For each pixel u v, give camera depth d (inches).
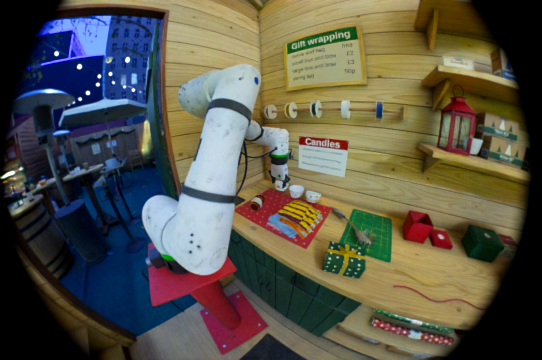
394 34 13.07
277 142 27.41
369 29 15.51
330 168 29.99
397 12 10.52
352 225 20.52
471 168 9.86
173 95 20.82
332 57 22.04
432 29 6.95
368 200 25.61
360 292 10.70
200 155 10.06
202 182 9.39
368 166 24.30
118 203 84.70
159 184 125.09
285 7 23.31
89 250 30.08
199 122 26.01
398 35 12.69
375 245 16.62
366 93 20.81
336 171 29.19
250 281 31.84
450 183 13.25
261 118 38.98
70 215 25.13
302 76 27.62
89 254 29.62
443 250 10.58
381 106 17.06
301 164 34.89
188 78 21.95
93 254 31.37
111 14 7.75
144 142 171.21
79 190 85.32
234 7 22.90
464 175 11.04
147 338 15.16
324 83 24.91
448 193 13.64
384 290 9.85
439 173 14.70
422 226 13.65
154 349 12.93
